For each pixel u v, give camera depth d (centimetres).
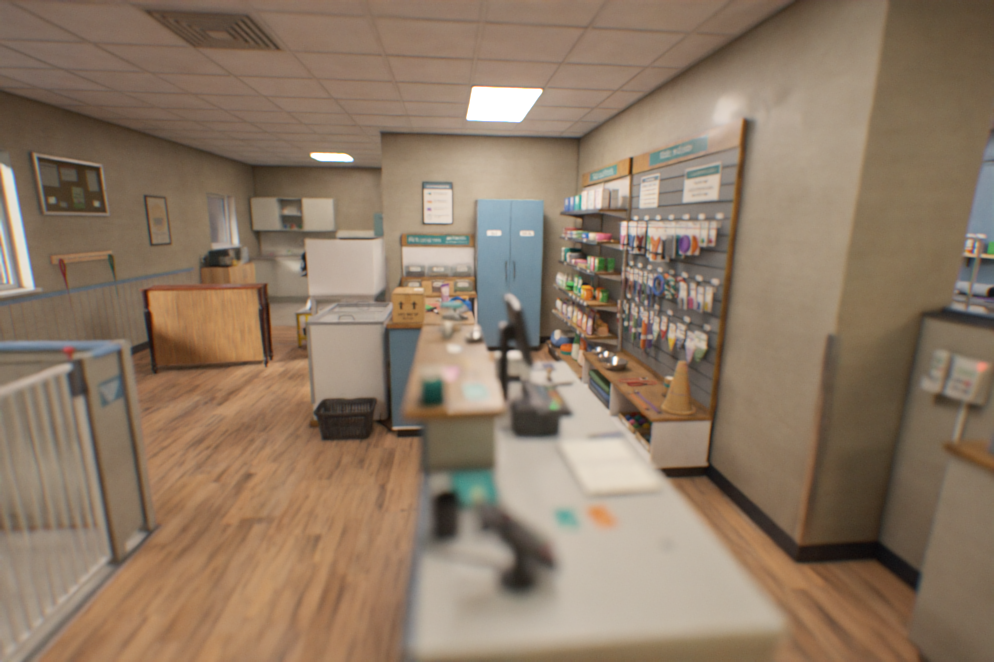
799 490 231.0
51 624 192.4
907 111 191.7
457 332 228.0
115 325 548.3
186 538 245.7
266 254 977.7
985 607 153.2
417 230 610.9
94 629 190.3
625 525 115.2
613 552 105.7
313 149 733.5
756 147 260.9
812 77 220.5
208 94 419.0
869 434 221.8
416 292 347.5
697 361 310.1
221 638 187.1
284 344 635.1
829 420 218.2
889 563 228.3
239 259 879.3
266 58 325.1
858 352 212.3
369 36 284.6
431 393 134.8
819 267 217.4
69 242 482.9
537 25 265.2
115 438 227.2
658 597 93.0
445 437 136.9
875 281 205.9
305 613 199.6
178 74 361.1
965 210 203.0
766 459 254.8
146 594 208.6
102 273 529.0
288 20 263.1
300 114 494.4
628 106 442.9
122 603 203.5
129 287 573.0
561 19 257.9
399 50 307.3
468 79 367.7
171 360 510.6
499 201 567.8
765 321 254.8
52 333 460.5
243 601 205.4
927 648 172.0
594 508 121.8
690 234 308.0
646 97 403.5
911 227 202.3
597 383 420.1
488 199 566.1
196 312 507.1
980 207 534.3
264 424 384.7
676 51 303.2
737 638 86.1
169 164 658.9
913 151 195.4
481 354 190.2
